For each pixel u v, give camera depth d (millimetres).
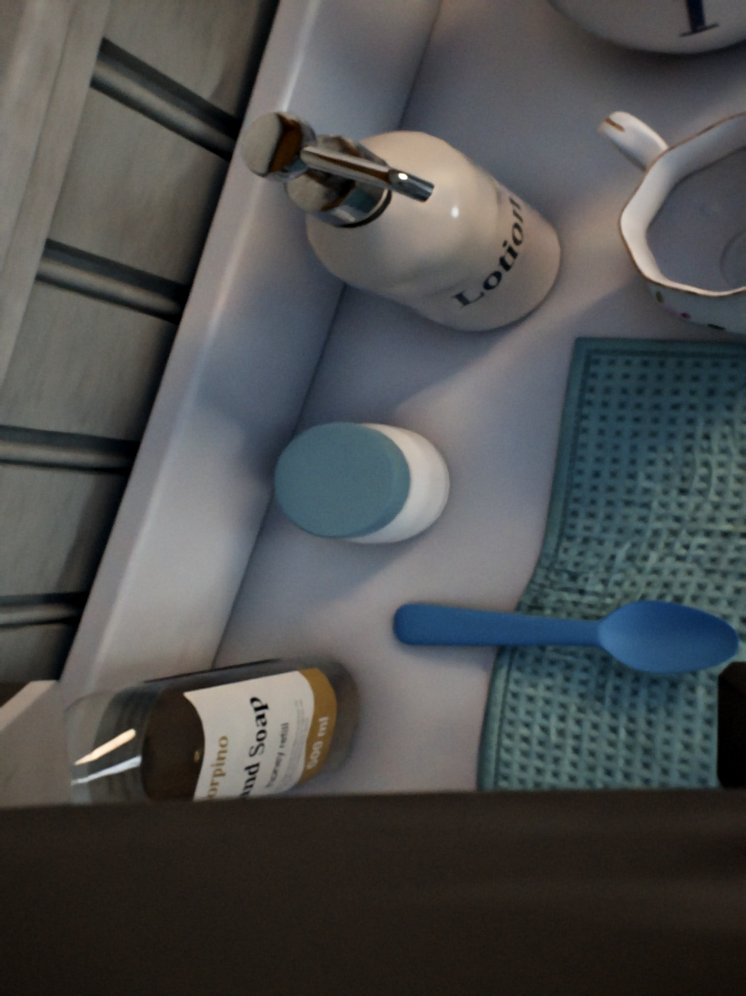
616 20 407
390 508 456
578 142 479
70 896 62
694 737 437
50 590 496
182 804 72
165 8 435
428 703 496
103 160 434
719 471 438
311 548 532
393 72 502
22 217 403
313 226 409
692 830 66
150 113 450
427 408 506
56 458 469
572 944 56
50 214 414
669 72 462
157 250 475
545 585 470
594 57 478
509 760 472
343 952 56
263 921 59
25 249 409
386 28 486
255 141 345
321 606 527
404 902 60
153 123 449
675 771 440
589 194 474
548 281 469
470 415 495
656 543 449
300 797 72
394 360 516
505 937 57
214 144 484
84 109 419
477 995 53
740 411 436
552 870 63
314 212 371
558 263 472
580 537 464
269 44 453
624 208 382
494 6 503
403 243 390
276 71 450
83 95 409
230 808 71
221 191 496
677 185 411
